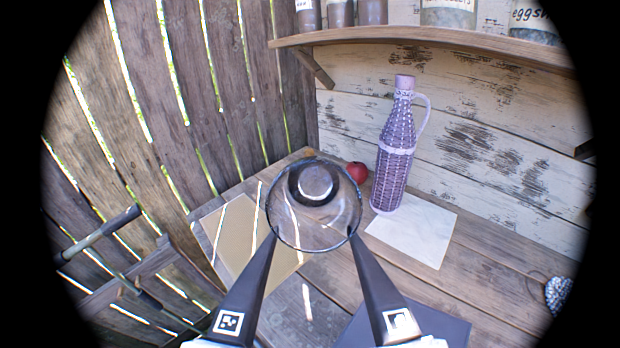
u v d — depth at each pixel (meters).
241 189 0.566
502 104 0.268
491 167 0.338
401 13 0.316
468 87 0.306
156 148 0.431
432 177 0.467
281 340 0.235
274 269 0.345
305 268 0.349
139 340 0.471
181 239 0.571
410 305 0.264
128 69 0.297
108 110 0.293
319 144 0.728
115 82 0.284
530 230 0.300
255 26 0.504
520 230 0.321
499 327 0.185
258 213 0.477
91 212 0.309
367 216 0.450
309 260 0.363
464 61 0.285
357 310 0.271
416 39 0.215
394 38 0.236
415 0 0.279
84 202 0.290
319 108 0.636
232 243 0.398
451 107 0.354
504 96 0.258
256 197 0.532
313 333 0.244
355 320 0.257
